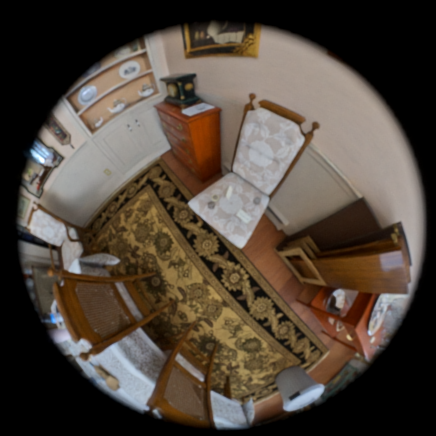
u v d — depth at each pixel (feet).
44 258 2.308
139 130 3.529
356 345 0.891
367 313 0.883
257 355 2.729
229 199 2.630
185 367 1.543
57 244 2.033
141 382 0.709
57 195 2.154
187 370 1.374
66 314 0.420
